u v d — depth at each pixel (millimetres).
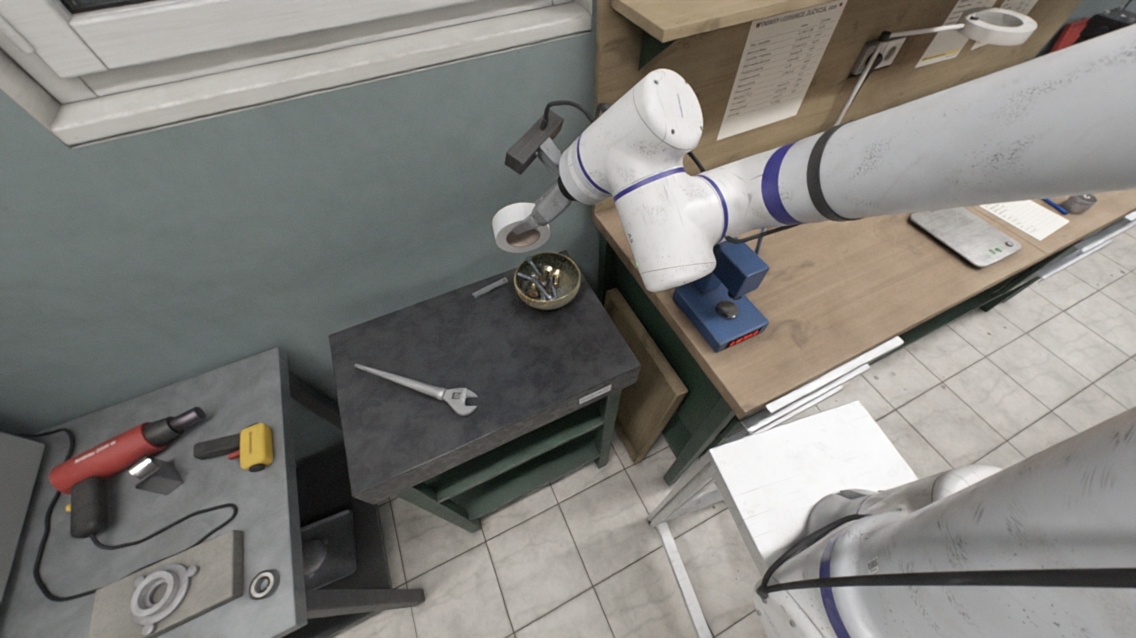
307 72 672
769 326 937
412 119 790
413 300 1162
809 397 1053
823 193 409
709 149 1177
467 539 1492
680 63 918
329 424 1442
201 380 995
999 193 295
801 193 432
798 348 903
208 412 947
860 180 369
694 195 501
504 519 1528
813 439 774
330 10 659
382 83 722
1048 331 1957
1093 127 235
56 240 686
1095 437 200
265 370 1008
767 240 1096
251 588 737
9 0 518
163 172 680
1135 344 1907
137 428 854
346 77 695
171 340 921
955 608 261
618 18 782
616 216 1161
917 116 324
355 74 697
